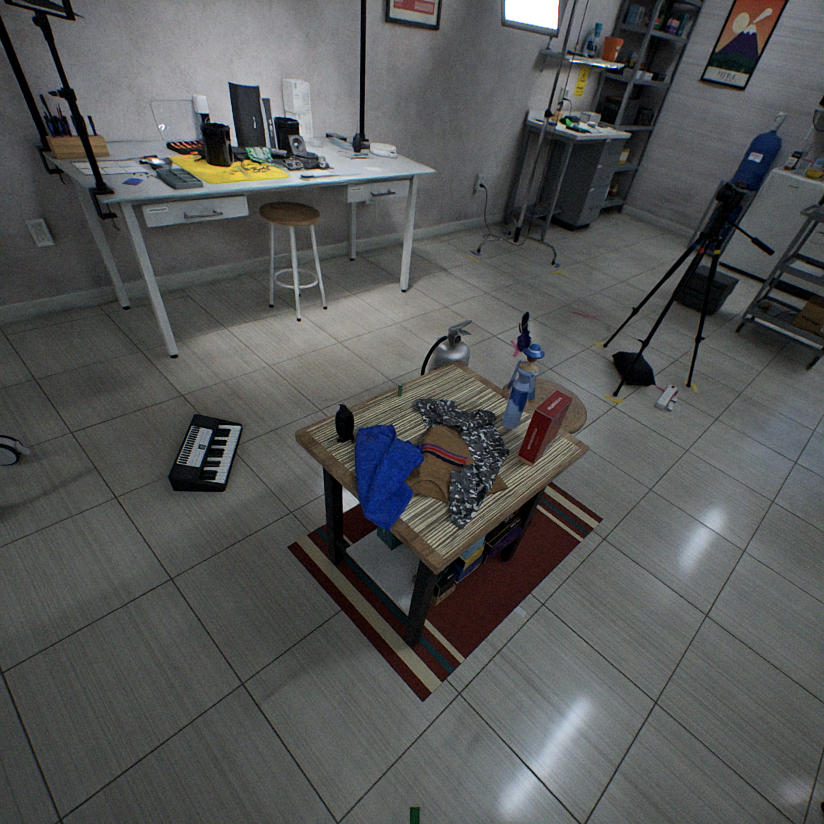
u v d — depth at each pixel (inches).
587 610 63.80
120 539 61.10
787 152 168.93
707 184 189.89
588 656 59.13
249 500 68.62
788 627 66.71
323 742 48.18
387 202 136.48
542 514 74.82
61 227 87.31
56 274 91.02
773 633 65.61
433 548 38.42
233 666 52.10
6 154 76.77
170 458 72.07
